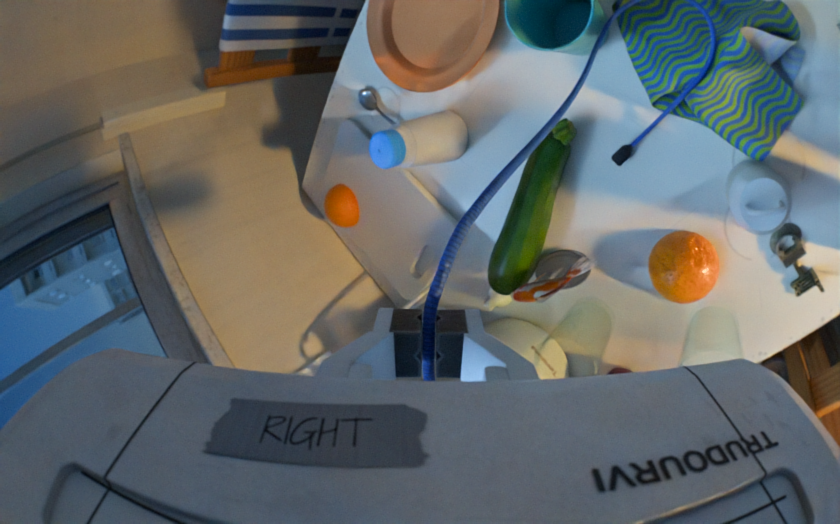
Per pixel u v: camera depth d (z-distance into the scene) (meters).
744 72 0.172
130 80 0.522
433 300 0.110
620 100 0.270
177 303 0.417
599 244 0.344
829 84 0.145
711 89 0.194
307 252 0.572
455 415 0.062
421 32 0.345
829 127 0.161
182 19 0.571
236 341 0.432
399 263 0.525
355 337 0.536
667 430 0.057
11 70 0.229
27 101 0.316
